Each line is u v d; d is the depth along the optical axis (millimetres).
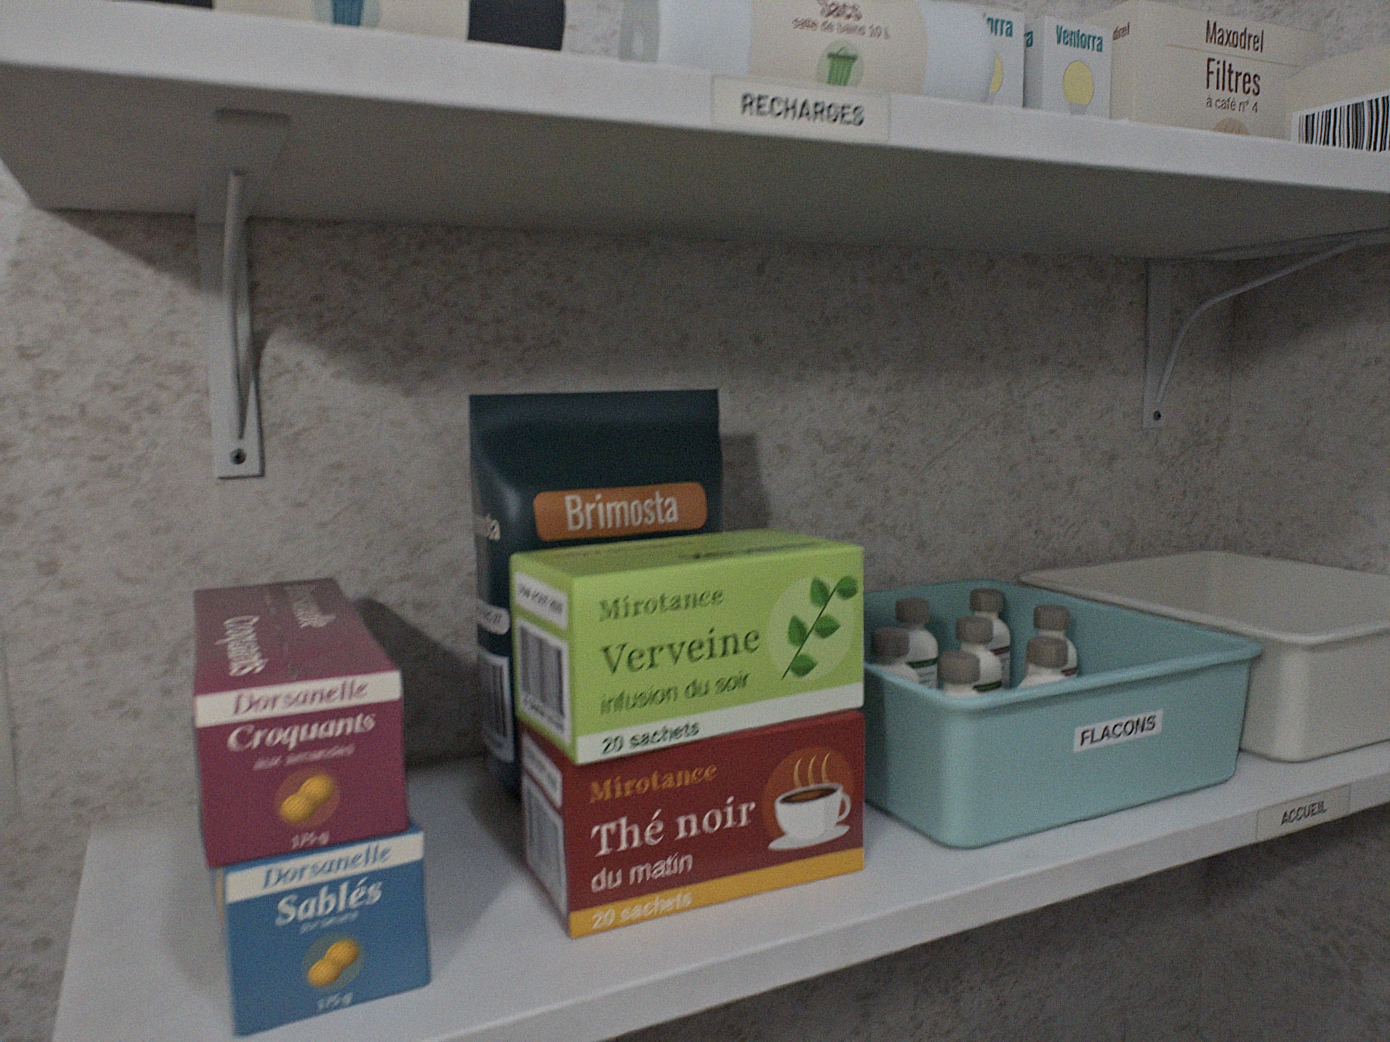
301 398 559
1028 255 762
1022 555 790
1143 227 632
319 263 555
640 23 415
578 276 617
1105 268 795
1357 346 774
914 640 643
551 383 617
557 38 375
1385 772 576
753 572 431
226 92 304
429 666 604
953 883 456
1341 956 818
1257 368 847
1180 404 846
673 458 554
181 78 292
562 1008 374
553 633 413
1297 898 848
